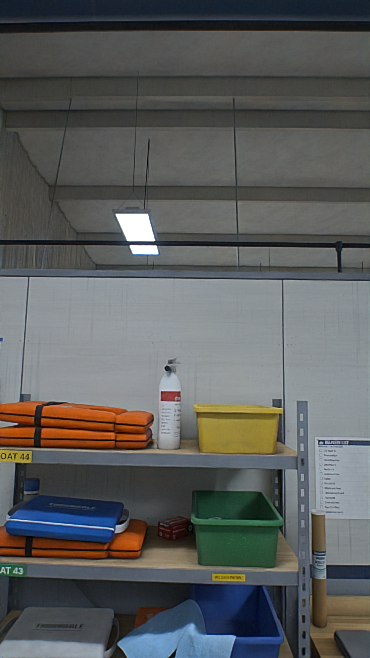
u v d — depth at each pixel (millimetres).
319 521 1852
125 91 4127
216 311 2136
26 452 1547
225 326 2124
